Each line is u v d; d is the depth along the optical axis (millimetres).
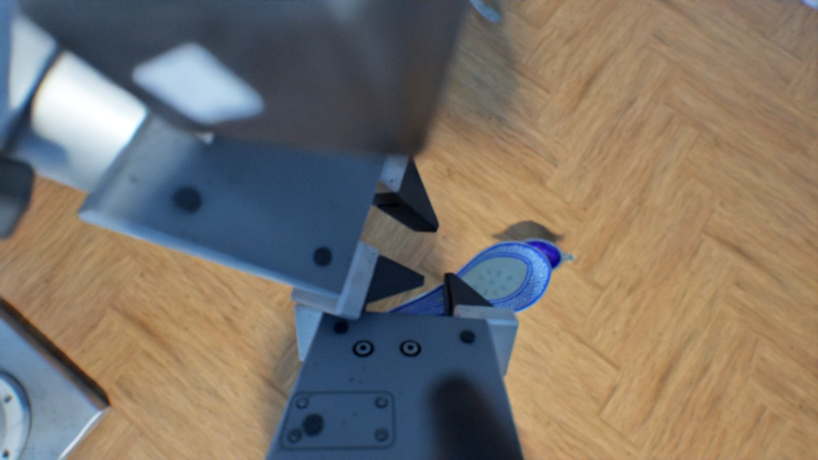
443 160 463
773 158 477
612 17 513
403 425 103
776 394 419
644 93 491
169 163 78
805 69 506
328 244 110
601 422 407
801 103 495
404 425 103
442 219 448
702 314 434
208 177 84
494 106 480
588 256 444
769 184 470
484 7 505
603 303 433
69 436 374
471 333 137
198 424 394
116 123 71
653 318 432
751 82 499
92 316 413
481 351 131
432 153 464
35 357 387
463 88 484
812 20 522
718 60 504
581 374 417
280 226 98
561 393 412
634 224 454
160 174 77
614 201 459
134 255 428
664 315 433
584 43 503
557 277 438
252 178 92
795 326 435
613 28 509
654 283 440
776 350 428
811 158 479
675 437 406
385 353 128
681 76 498
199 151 83
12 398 370
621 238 450
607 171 467
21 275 420
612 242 448
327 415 105
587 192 460
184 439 391
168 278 424
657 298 436
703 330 431
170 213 79
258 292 424
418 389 114
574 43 503
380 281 144
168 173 78
